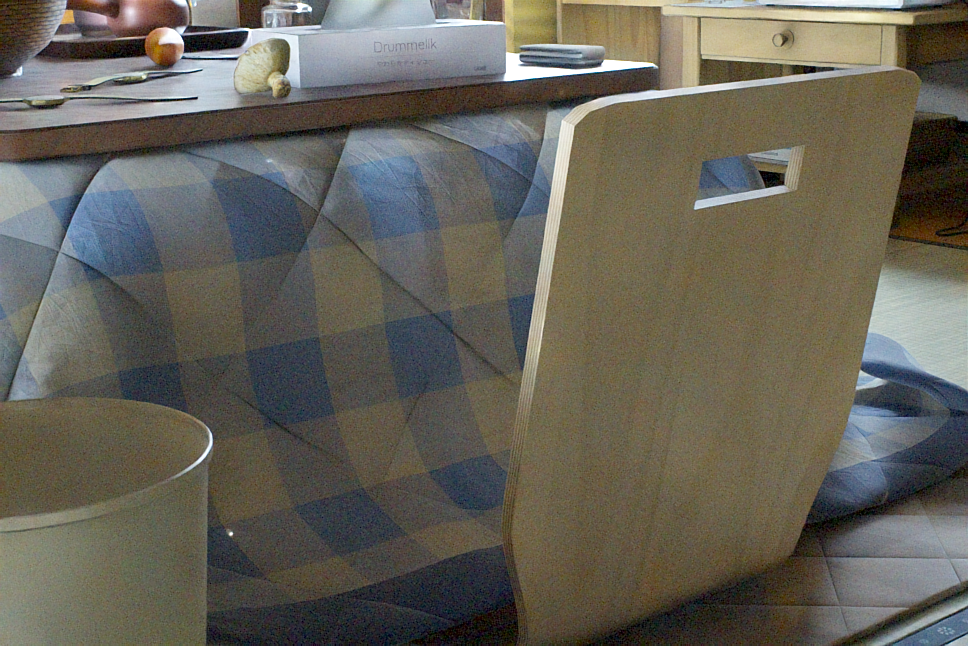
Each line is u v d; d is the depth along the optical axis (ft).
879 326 7.657
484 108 5.131
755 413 4.195
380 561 4.183
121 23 6.785
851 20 9.862
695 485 4.142
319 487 4.375
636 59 13.124
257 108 4.594
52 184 4.152
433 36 5.262
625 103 3.445
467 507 4.516
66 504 3.387
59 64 6.156
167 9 6.794
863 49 9.925
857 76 3.936
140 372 4.110
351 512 4.349
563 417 3.702
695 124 3.617
